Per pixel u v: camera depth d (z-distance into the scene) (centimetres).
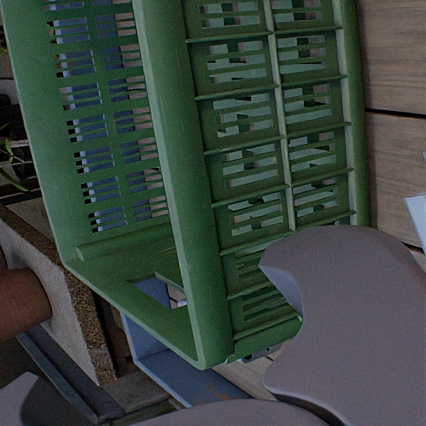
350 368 6.4
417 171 42.9
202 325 41.8
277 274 11.2
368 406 5.6
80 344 99.3
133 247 69.0
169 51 34.4
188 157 37.2
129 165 67.6
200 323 41.6
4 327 101.6
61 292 96.1
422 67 39.0
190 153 37.2
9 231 115.8
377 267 8.5
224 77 56.7
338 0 39.7
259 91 39.3
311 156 43.3
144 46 33.9
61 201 64.6
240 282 43.3
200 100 37.3
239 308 44.0
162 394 315.4
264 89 38.7
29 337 383.1
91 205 66.6
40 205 456.8
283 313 46.6
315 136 50.5
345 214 45.9
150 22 33.3
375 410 5.5
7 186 155.3
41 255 99.0
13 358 362.0
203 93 37.2
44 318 108.2
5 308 101.4
